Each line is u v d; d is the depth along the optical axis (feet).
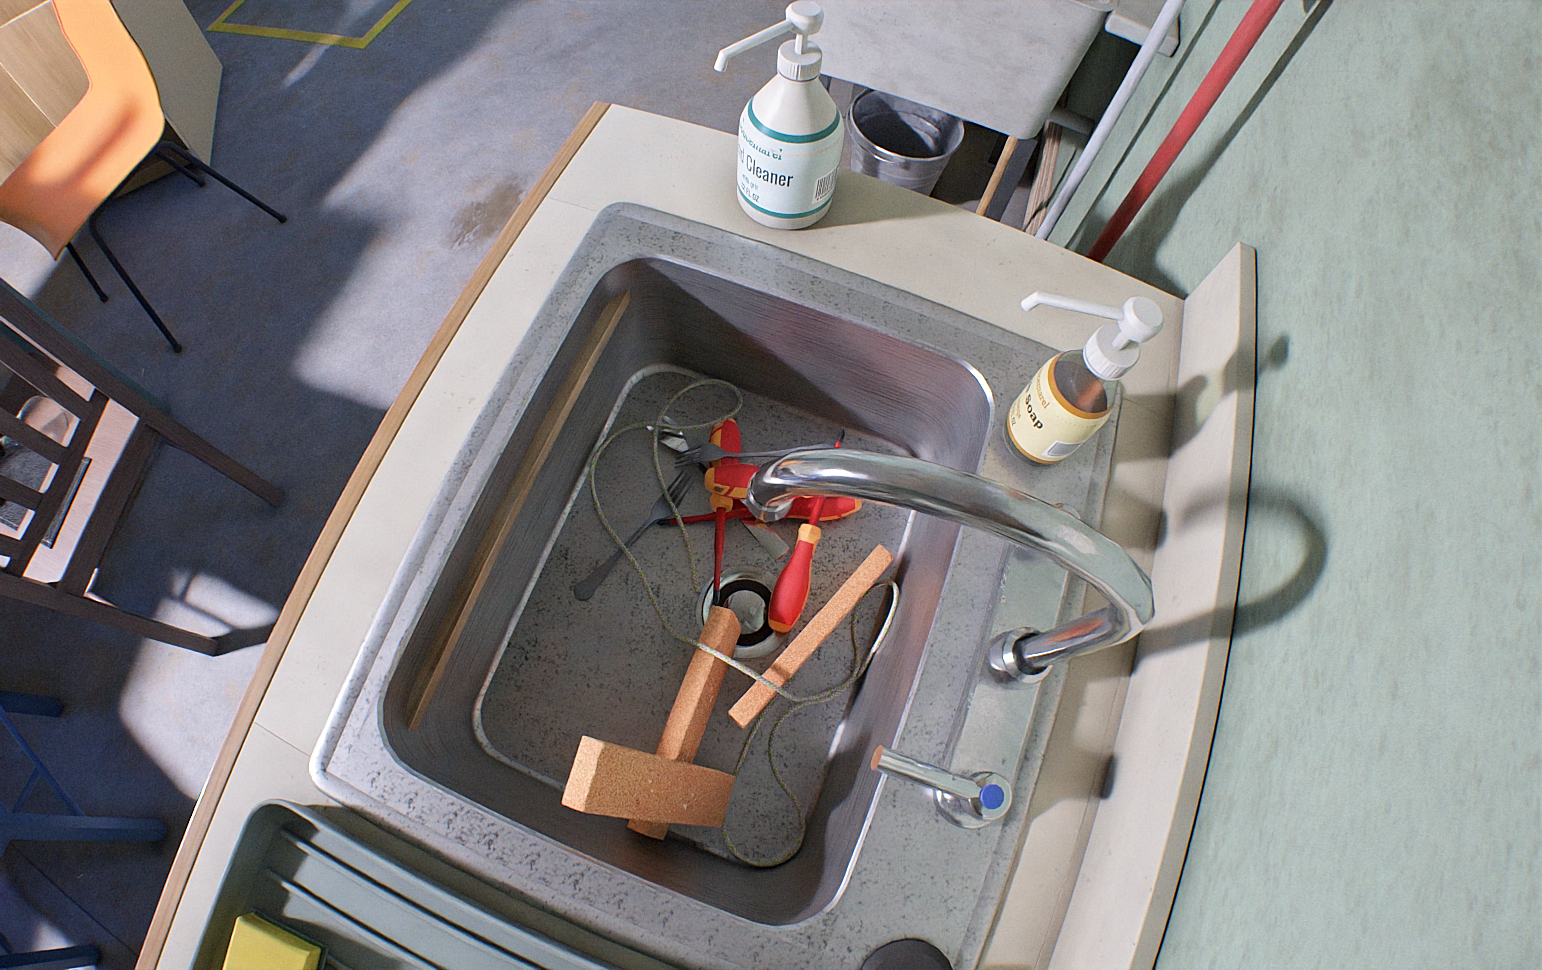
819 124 1.786
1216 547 1.496
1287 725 1.118
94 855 3.891
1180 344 2.047
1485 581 0.768
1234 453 1.557
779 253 2.080
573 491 2.405
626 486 2.425
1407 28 1.172
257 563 4.716
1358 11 1.394
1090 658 1.709
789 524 2.396
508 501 1.940
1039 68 3.494
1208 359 1.822
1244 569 1.451
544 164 6.025
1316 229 1.489
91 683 4.324
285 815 1.490
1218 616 1.418
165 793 4.104
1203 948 1.066
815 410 2.504
